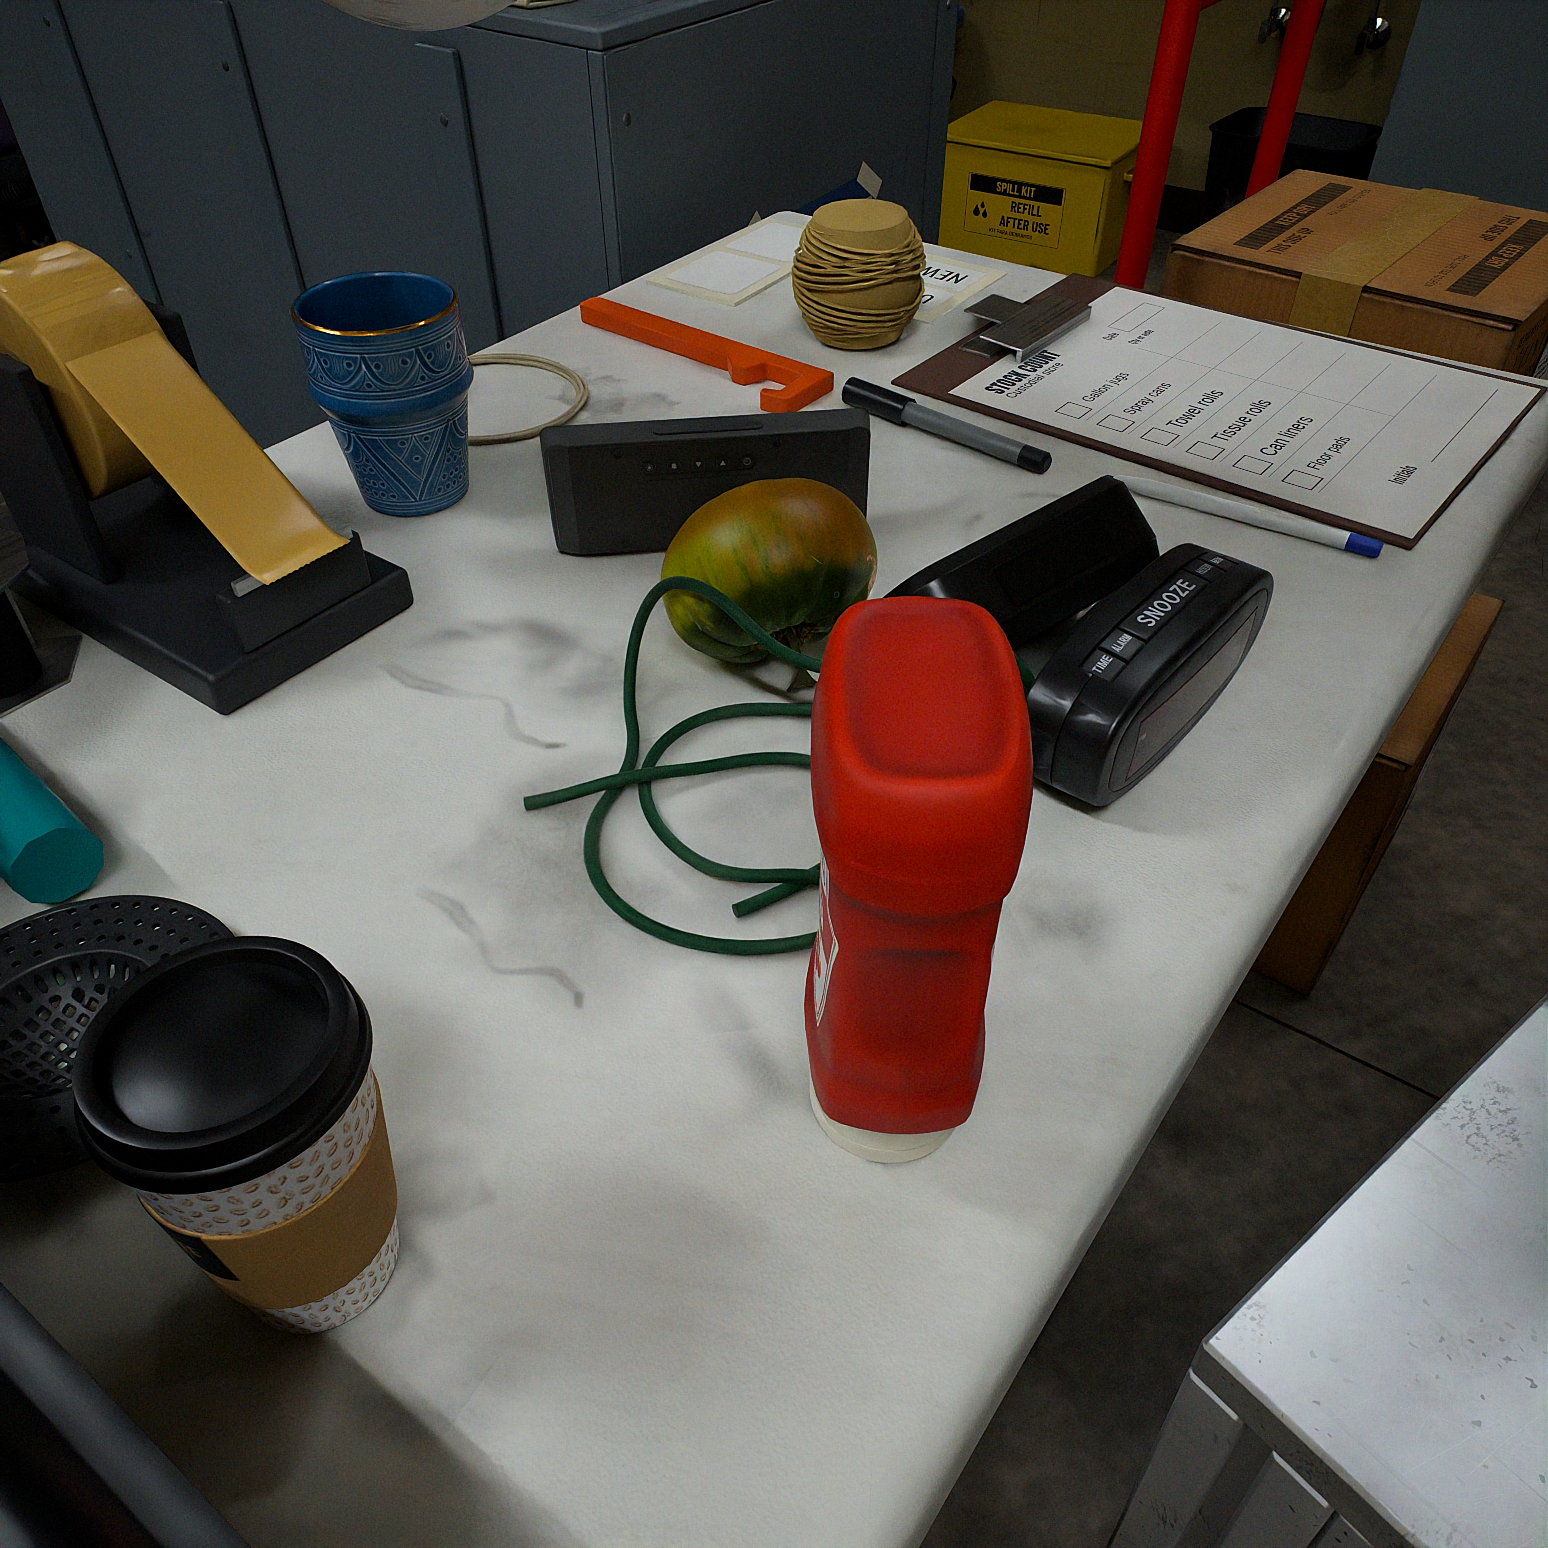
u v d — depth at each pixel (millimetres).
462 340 642
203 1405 336
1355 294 999
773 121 1086
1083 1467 1009
